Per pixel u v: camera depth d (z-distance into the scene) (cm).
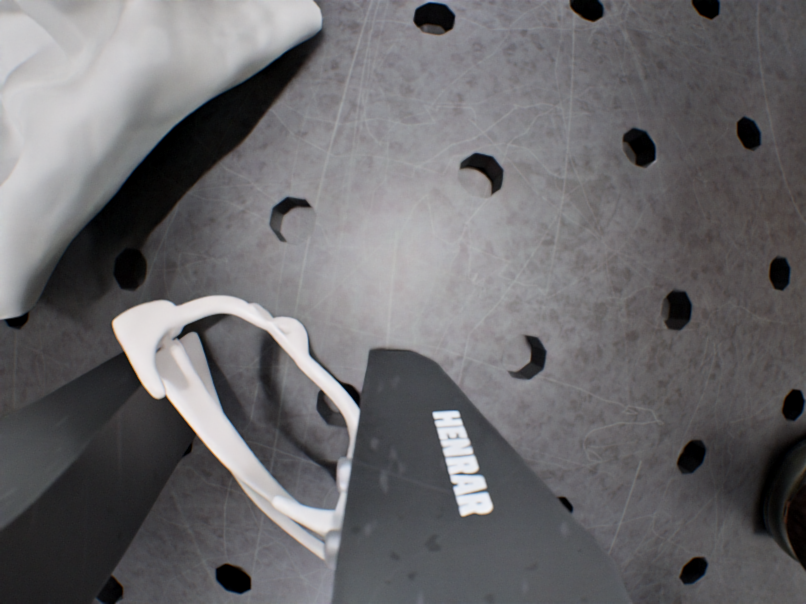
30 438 5.7
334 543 5.2
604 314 11.3
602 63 11.1
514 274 11.1
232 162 10.6
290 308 10.8
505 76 10.9
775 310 11.6
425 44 10.8
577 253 11.2
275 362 10.8
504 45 10.9
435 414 7.3
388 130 10.8
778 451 11.8
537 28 11.0
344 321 10.9
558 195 11.1
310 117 10.7
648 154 11.7
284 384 10.8
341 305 10.9
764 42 11.4
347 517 5.1
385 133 10.8
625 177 11.2
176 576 10.8
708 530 11.7
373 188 10.8
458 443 6.5
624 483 11.4
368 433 6.8
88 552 5.4
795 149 11.6
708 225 11.4
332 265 10.8
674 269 11.3
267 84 10.6
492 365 11.1
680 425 11.5
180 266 10.6
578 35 11.0
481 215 11.0
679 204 11.3
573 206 11.1
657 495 11.5
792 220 11.6
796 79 11.5
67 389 7.3
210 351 10.7
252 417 10.8
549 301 11.2
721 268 11.5
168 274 10.6
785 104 11.5
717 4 11.4
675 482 11.6
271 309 10.8
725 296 11.5
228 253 10.7
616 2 11.1
